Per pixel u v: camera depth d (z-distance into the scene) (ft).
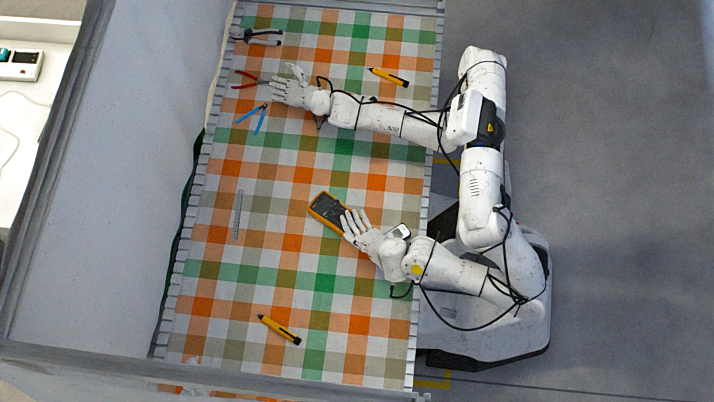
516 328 8.828
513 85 11.545
